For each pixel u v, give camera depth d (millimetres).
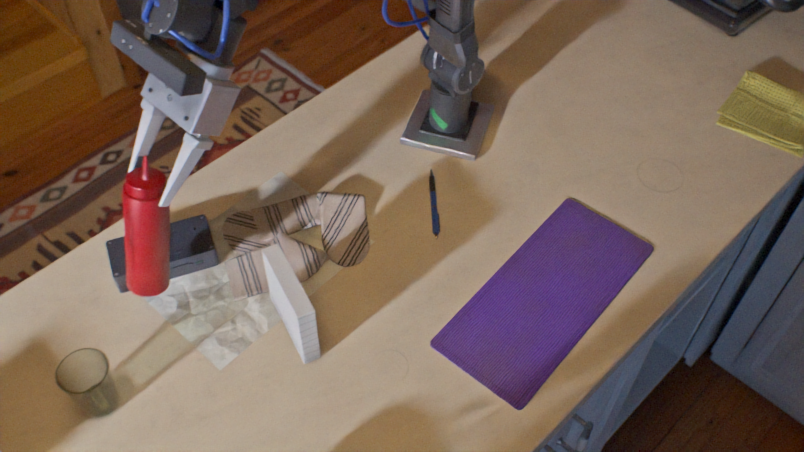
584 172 1309
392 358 1094
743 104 1397
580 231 1229
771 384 1922
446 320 1132
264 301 1150
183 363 1088
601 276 1176
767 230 1637
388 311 1141
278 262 1047
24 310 1141
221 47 885
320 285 1168
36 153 2575
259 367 1085
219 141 2606
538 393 1061
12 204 2432
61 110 2635
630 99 1417
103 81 2703
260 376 1076
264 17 3017
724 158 1328
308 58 2872
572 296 1154
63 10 2483
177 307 1143
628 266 1187
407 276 1179
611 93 1427
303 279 1170
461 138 1331
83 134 2630
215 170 1310
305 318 1005
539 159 1327
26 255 2317
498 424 1034
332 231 1224
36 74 2478
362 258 1195
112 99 2734
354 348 1103
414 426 1032
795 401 1895
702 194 1279
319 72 2825
